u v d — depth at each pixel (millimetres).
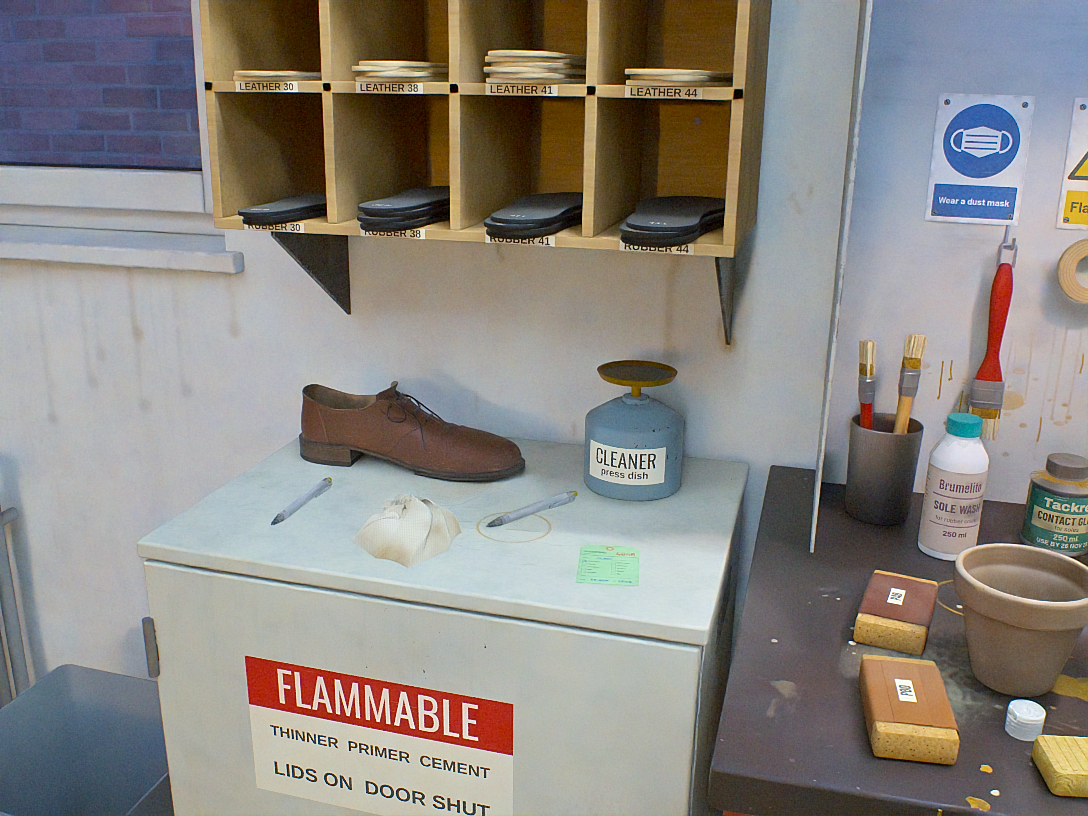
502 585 1006
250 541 1091
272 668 1083
